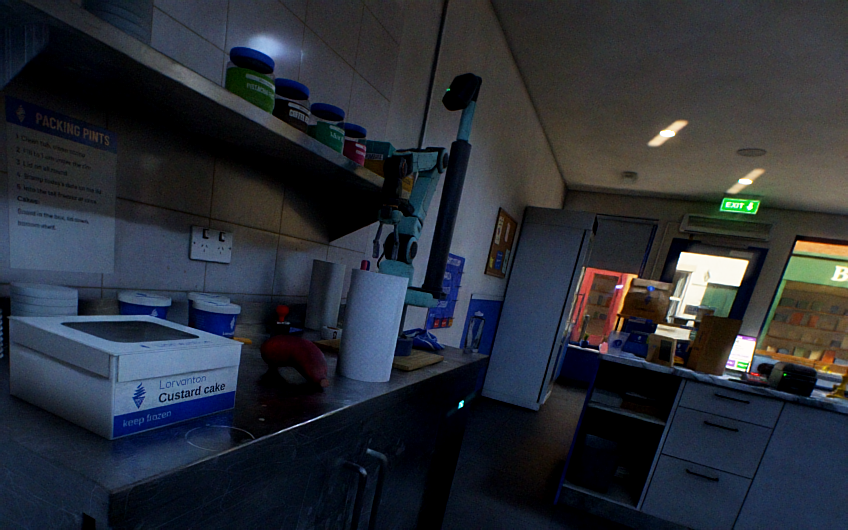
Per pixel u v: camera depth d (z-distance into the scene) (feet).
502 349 15.894
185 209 3.971
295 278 5.542
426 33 6.665
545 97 11.871
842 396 7.665
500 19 8.793
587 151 15.466
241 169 4.384
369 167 5.029
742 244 18.787
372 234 6.856
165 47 3.450
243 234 4.627
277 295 5.336
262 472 2.254
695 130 12.226
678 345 9.105
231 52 3.245
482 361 5.483
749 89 9.685
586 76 10.391
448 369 4.395
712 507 7.887
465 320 12.381
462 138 4.018
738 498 7.705
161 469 1.637
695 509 8.002
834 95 9.324
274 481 2.369
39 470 1.607
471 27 7.906
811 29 7.497
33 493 1.770
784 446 7.336
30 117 2.844
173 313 4.020
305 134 3.481
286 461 2.418
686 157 14.347
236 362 2.261
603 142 14.351
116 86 2.778
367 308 3.256
